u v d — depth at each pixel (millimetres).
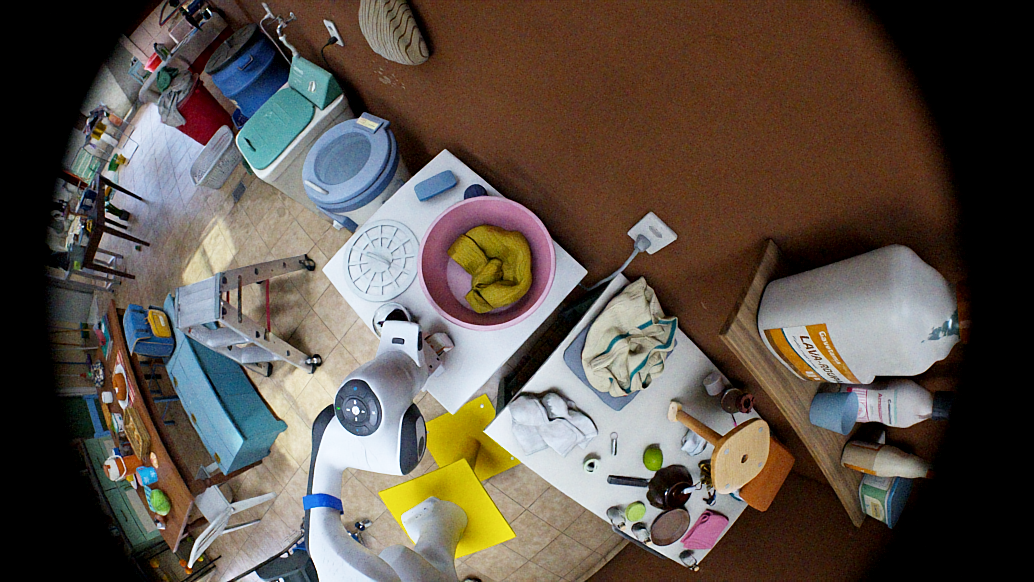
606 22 271
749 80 206
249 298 1669
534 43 378
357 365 1623
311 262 1653
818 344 221
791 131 208
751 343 317
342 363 1622
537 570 1428
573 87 415
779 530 672
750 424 426
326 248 1728
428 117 887
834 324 190
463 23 418
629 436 752
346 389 327
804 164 221
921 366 96
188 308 905
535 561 1441
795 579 424
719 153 319
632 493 724
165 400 1293
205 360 1245
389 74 778
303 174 937
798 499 701
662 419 759
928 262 113
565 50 356
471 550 784
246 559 1301
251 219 1760
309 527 268
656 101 331
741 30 165
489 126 699
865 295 150
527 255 780
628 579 1131
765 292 318
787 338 266
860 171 157
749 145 271
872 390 230
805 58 133
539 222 741
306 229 1748
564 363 783
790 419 307
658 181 459
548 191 778
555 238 1009
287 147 972
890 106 84
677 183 428
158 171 1877
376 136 957
